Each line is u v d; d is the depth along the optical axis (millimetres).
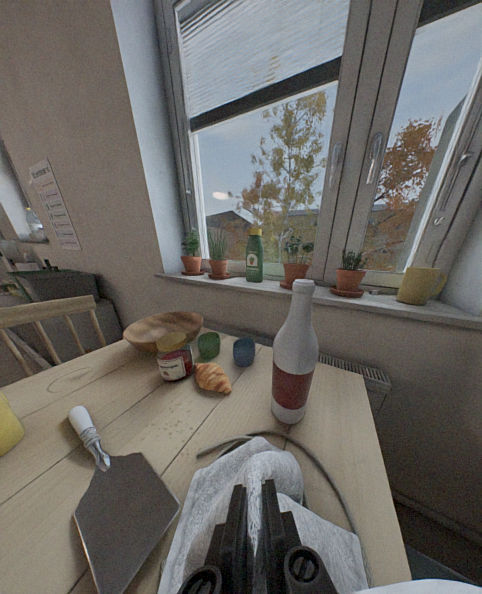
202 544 116
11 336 1594
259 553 63
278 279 782
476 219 452
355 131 505
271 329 682
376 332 507
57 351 1029
